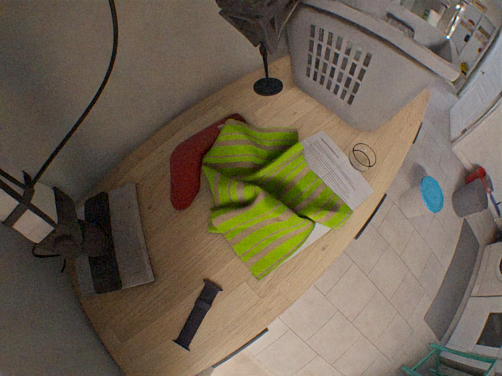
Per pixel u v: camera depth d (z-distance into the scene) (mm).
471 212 892
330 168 332
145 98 322
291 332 940
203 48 320
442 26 579
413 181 1233
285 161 290
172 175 339
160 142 376
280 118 380
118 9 149
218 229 286
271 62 462
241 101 404
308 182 321
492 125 658
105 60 203
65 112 207
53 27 93
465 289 787
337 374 778
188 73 348
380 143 349
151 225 312
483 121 753
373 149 344
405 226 1111
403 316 867
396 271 1003
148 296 267
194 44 299
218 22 285
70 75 173
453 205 1100
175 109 402
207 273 280
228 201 291
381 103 254
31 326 113
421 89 184
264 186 311
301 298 1017
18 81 99
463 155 1194
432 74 142
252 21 144
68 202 195
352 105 312
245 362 877
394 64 173
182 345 232
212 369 445
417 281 946
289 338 925
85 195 359
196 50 313
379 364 749
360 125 343
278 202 259
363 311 937
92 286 256
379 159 335
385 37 140
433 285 903
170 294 268
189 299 265
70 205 197
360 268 1047
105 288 247
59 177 270
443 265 943
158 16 204
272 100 401
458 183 1183
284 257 281
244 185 276
